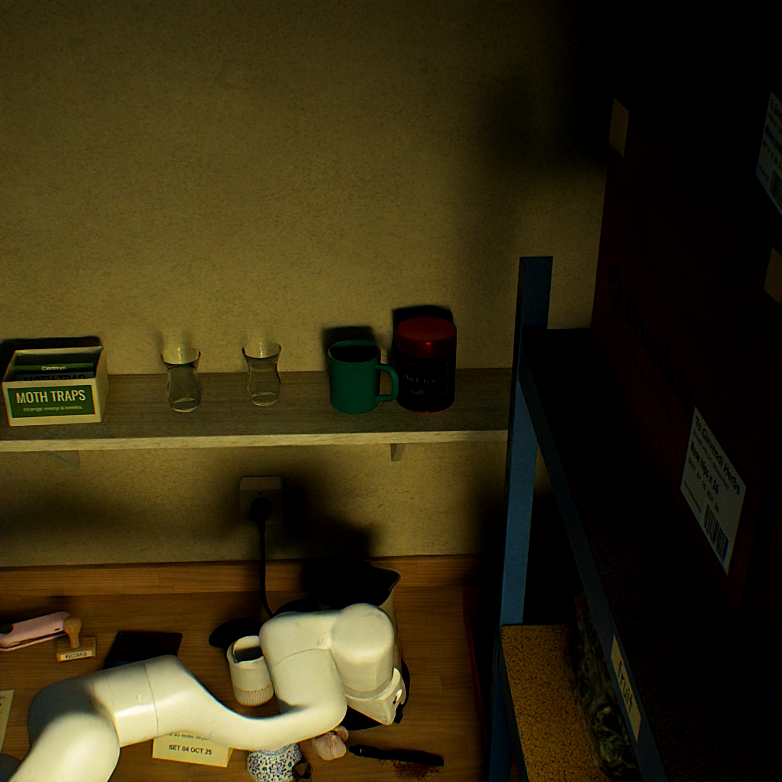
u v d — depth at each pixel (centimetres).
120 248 170.6
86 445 164.1
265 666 173.6
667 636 75.8
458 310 178.8
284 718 120.8
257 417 169.3
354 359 173.7
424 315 178.9
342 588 168.2
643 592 79.8
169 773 165.5
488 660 186.4
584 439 97.8
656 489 91.2
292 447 189.7
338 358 172.4
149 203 167.3
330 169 166.3
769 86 71.9
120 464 189.5
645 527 86.6
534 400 107.3
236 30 155.8
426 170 167.2
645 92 163.2
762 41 73.9
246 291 175.2
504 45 158.8
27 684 181.2
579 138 166.1
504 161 167.2
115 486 191.6
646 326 91.5
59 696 115.8
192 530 196.9
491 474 194.6
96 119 160.8
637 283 93.3
